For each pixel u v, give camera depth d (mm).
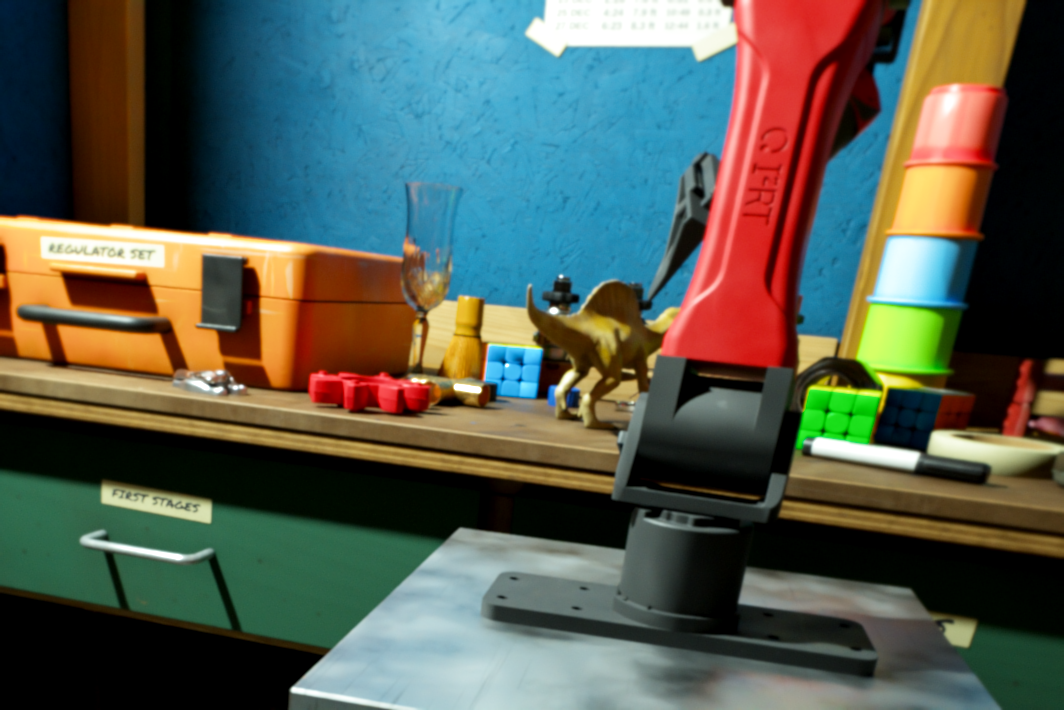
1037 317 1181
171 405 842
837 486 710
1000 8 987
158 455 893
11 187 1281
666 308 1297
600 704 438
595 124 1253
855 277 1223
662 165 1246
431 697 429
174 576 929
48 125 1320
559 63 1243
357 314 996
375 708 419
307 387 927
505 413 912
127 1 1283
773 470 499
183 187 1432
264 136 1376
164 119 1412
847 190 1197
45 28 1280
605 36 1217
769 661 508
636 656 500
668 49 1204
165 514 910
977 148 916
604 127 1251
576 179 1279
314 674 442
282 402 849
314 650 933
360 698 421
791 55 477
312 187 1379
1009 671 743
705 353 501
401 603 548
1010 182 1147
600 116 1248
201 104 1387
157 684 1729
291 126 1362
